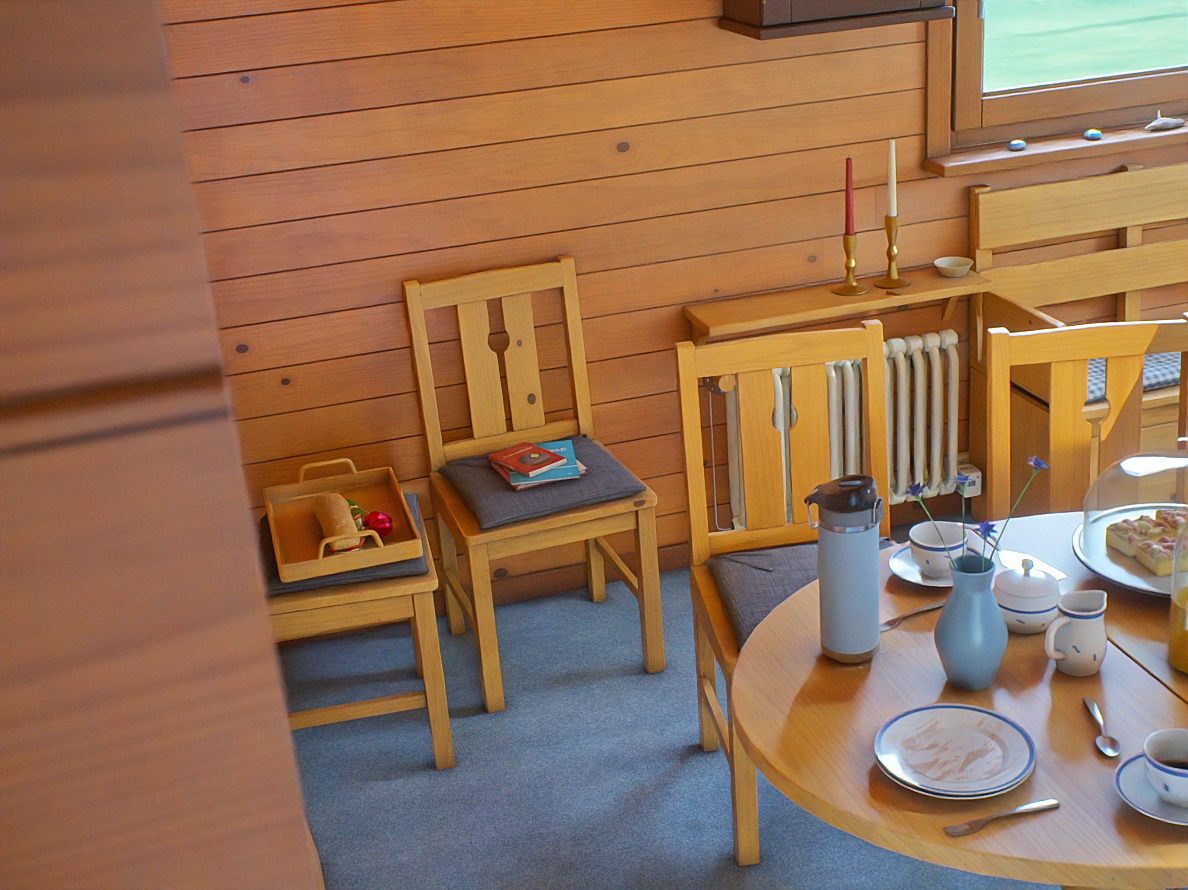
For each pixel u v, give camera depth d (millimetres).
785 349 2867
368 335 3469
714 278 3656
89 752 369
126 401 342
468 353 3462
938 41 3584
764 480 2945
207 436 350
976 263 3786
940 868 2745
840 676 2029
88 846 378
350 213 3360
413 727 3308
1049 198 3768
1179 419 2864
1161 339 2789
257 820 389
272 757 384
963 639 1930
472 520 3230
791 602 2227
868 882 2724
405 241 3416
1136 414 2837
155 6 315
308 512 3218
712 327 3491
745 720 1949
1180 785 1678
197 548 359
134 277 333
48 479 343
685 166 3539
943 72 3615
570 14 3340
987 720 1874
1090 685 1964
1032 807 1730
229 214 3288
